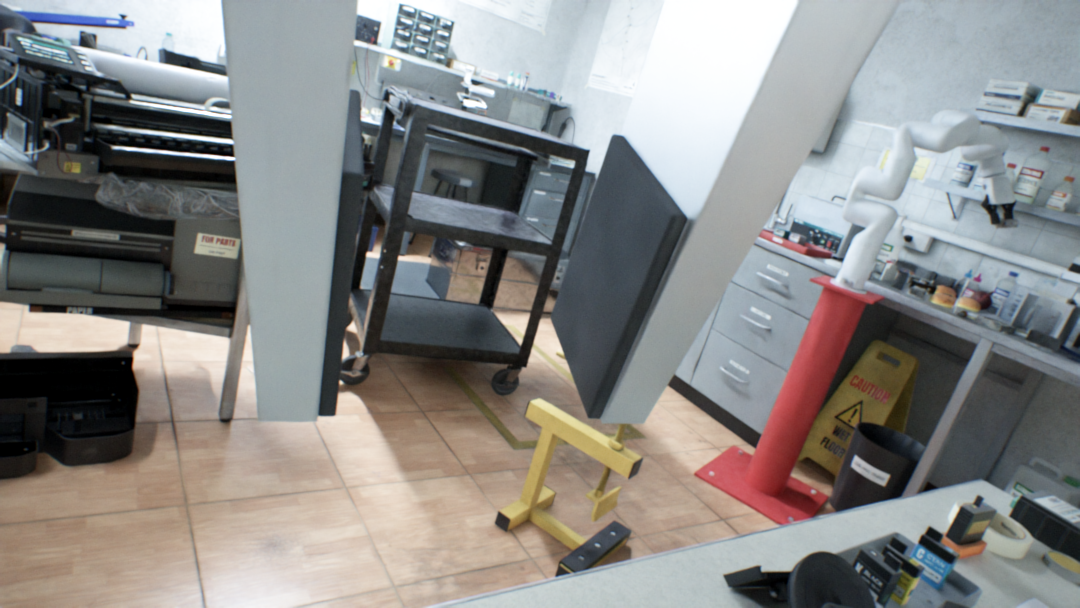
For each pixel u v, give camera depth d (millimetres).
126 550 1468
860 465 2480
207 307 1941
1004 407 2664
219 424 2007
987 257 2740
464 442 2299
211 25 3883
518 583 1710
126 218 1779
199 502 1671
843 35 60
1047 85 2613
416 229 2316
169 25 3777
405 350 2475
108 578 1387
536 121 5270
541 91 5022
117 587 1372
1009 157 2698
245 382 2278
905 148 2179
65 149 1471
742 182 68
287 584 1501
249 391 2230
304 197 58
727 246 74
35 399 1623
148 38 3750
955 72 2893
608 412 88
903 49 3084
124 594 1361
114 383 1952
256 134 54
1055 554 853
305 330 68
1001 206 2710
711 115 69
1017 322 2321
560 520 2020
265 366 70
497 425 2477
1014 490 2426
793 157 68
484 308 3122
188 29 3832
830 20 59
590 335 90
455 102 4811
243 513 1677
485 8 4693
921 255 2954
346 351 2726
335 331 70
